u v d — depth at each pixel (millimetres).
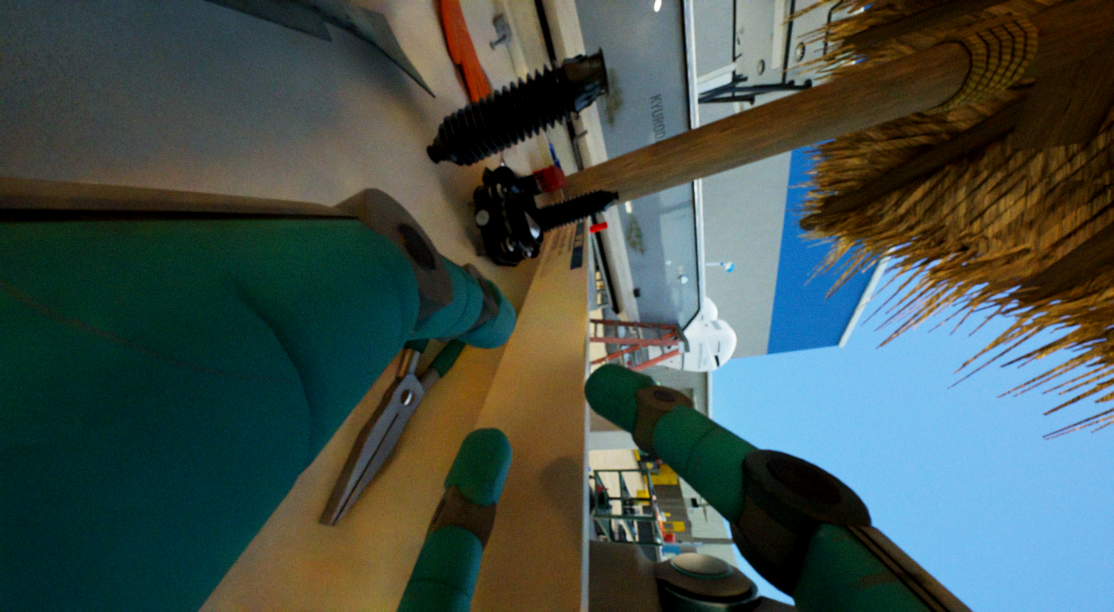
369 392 157
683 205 2859
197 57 111
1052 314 809
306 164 148
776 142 822
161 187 95
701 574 303
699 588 289
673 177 925
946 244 1055
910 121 1184
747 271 16436
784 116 785
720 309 18250
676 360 4237
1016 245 897
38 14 75
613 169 953
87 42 83
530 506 169
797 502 51
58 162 75
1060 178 828
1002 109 963
